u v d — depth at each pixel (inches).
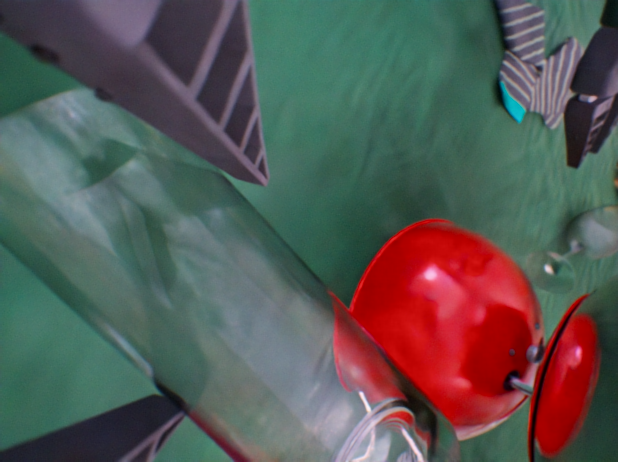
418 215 13.91
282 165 10.07
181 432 9.04
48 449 2.65
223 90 2.90
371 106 11.89
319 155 10.81
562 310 24.11
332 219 11.34
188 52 2.38
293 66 9.99
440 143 14.32
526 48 16.97
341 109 11.15
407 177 13.31
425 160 13.85
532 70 17.83
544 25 18.71
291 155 10.22
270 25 9.47
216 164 3.94
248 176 4.10
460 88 14.78
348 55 11.12
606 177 26.99
